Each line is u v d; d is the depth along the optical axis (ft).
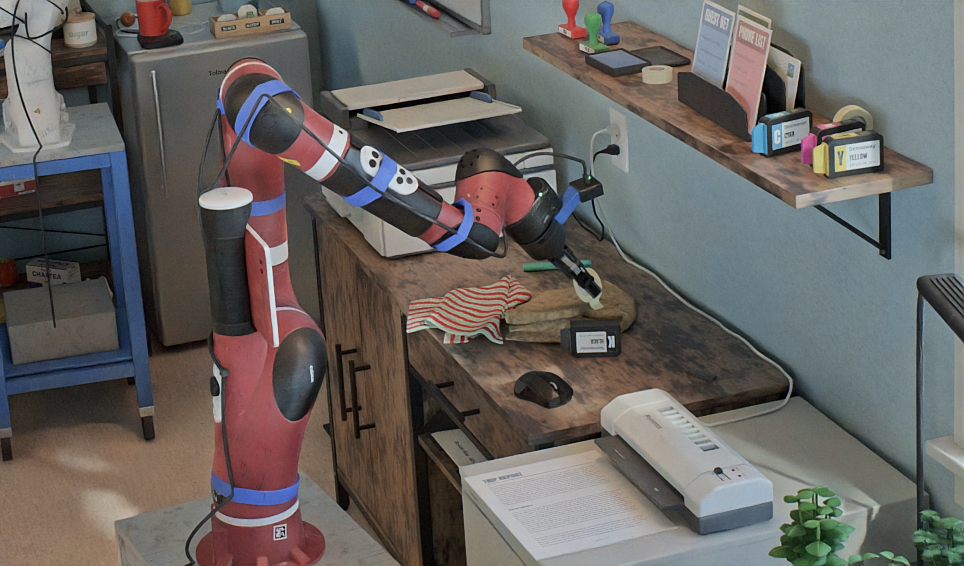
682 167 11.943
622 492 9.878
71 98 19.184
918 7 9.180
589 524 9.605
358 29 18.241
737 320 11.505
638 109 10.674
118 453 16.368
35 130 16.031
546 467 10.221
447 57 15.910
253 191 10.977
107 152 15.947
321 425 16.511
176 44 17.665
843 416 10.423
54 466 16.245
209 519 11.305
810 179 9.280
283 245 11.112
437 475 12.922
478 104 13.630
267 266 10.098
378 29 17.633
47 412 17.272
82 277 19.011
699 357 11.172
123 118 18.354
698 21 11.450
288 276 11.189
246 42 17.654
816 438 10.226
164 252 17.873
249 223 10.999
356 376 14.000
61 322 16.442
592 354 11.310
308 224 18.127
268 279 10.114
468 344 11.673
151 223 17.799
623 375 11.049
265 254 10.089
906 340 9.696
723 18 10.312
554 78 13.750
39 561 14.736
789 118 9.639
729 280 11.535
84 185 18.153
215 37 17.774
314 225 14.511
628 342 11.470
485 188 10.820
